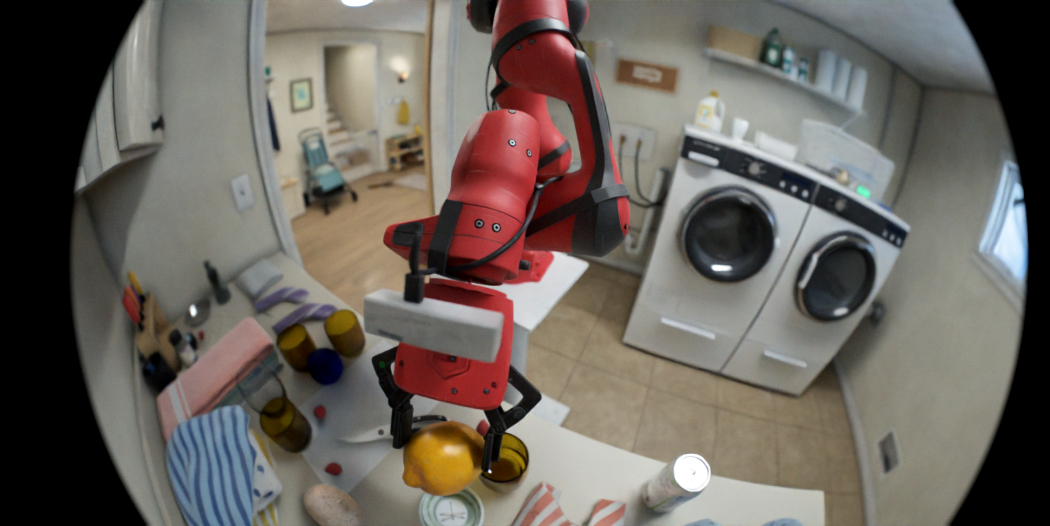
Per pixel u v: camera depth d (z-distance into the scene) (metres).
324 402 0.421
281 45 2.004
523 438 0.445
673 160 2.002
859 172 0.945
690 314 1.539
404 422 0.229
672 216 1.343
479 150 0.258
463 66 1.397
